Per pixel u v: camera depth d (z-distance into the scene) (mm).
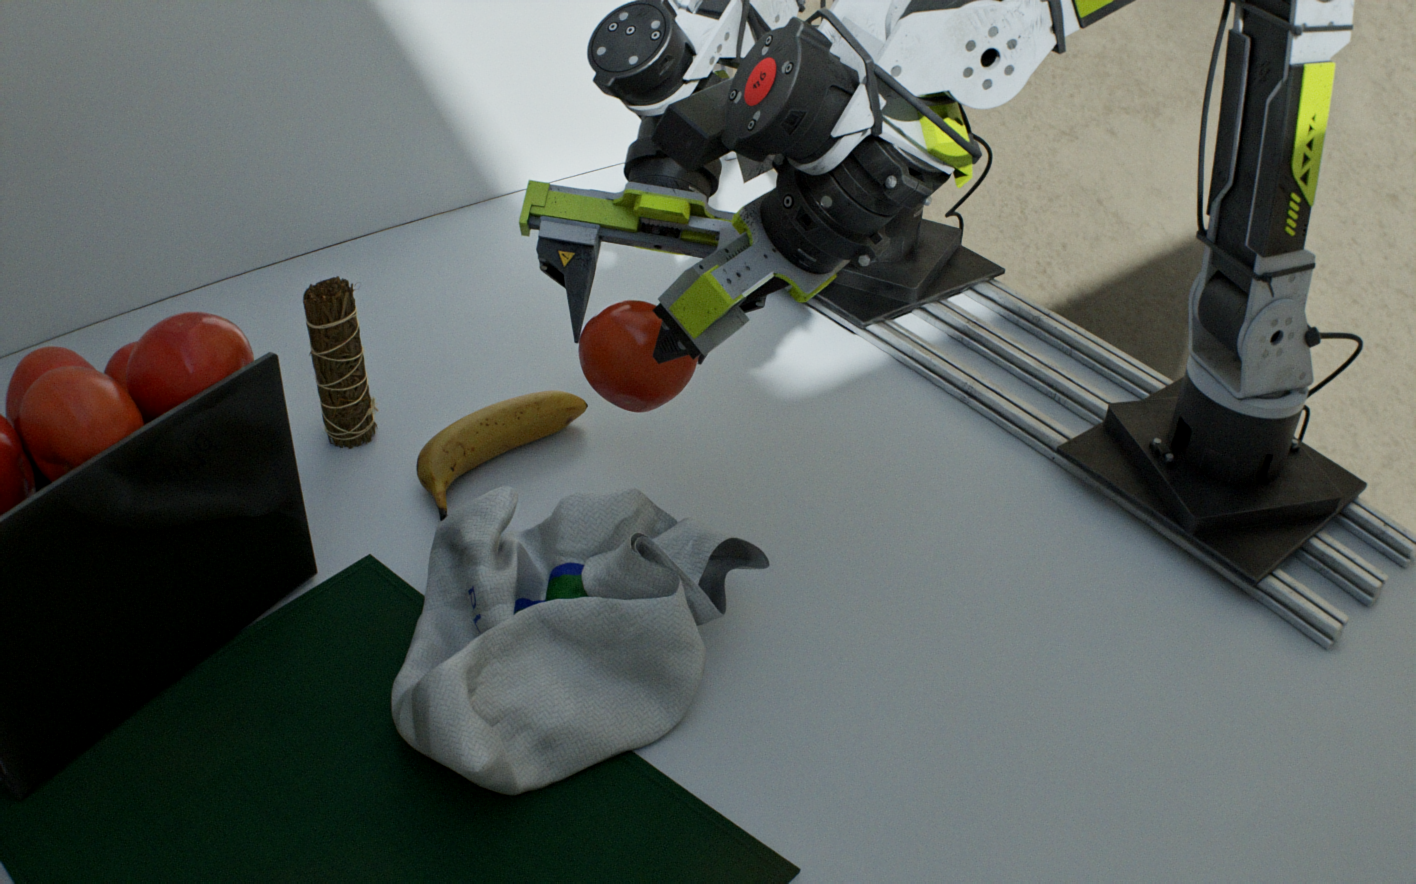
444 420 941
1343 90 1150
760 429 945
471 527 732
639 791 659
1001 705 721
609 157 1337
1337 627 747
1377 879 602
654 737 687
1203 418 828
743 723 706
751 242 675
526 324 1061
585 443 923
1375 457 1267
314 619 755
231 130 1048
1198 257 1394
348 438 903
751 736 698
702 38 792
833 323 1079
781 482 892
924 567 821
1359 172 1170
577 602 691
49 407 595
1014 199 1609
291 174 1110
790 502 874
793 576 811
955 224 1717
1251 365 779
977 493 889
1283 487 836
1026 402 989
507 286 1115
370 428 914
